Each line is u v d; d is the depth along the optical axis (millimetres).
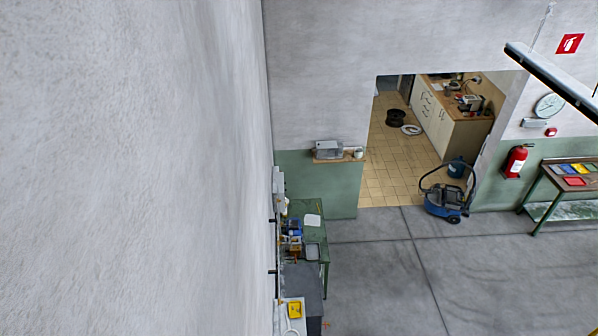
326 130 3848
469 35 3233
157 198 401
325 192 4488
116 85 316
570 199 4844
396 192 5244
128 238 325
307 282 3074
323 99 3590
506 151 4198
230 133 961
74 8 257
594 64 3501
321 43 3203
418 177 5491
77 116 254
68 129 243
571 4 3101
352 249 4470
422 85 6308
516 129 3986
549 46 3348
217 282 704
